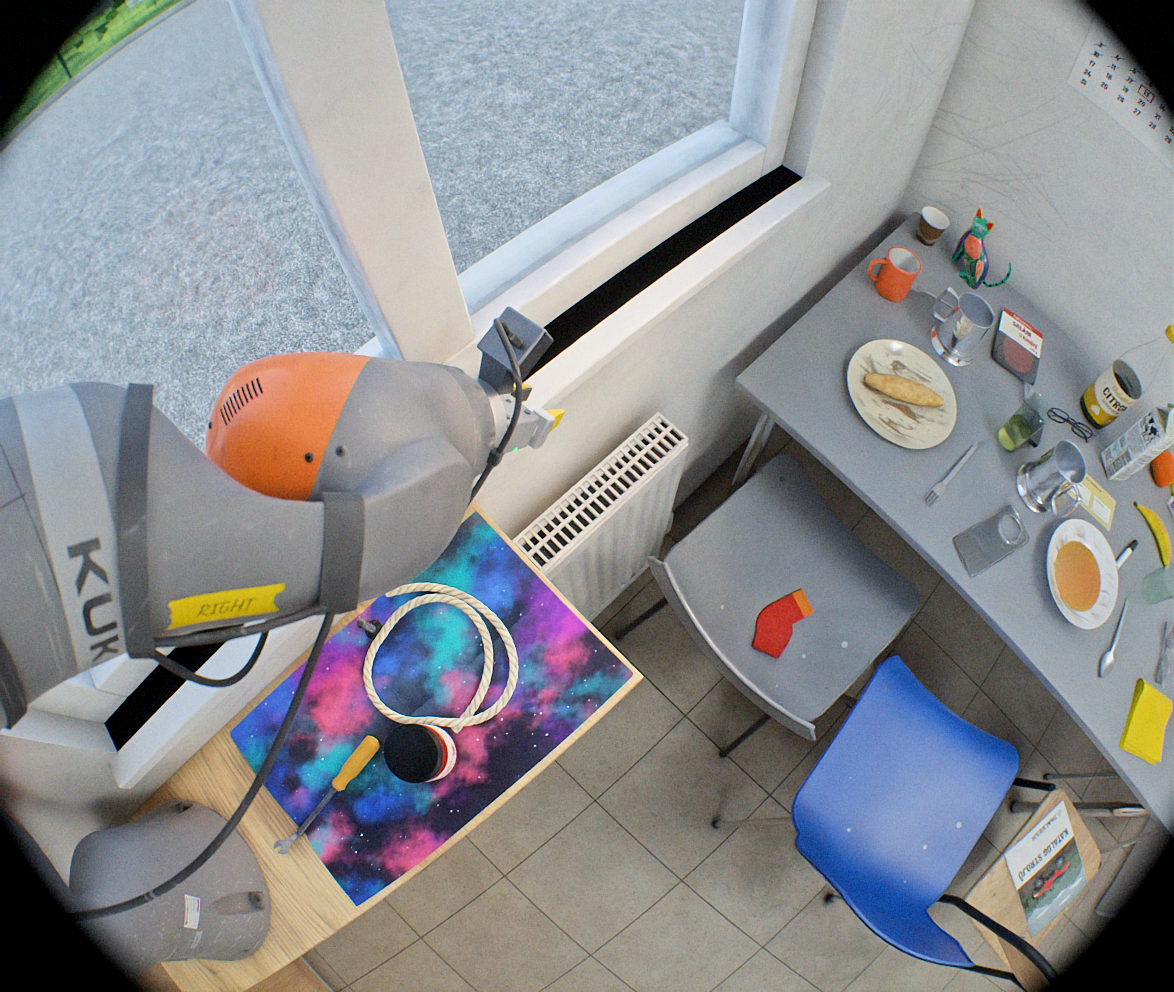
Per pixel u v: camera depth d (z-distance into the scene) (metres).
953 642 1.562
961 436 1.018
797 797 1.007
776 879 1.320
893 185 1.174
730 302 0.943
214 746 0.631
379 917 1.285
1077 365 1.090
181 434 0.234
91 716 0.469
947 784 1.007
